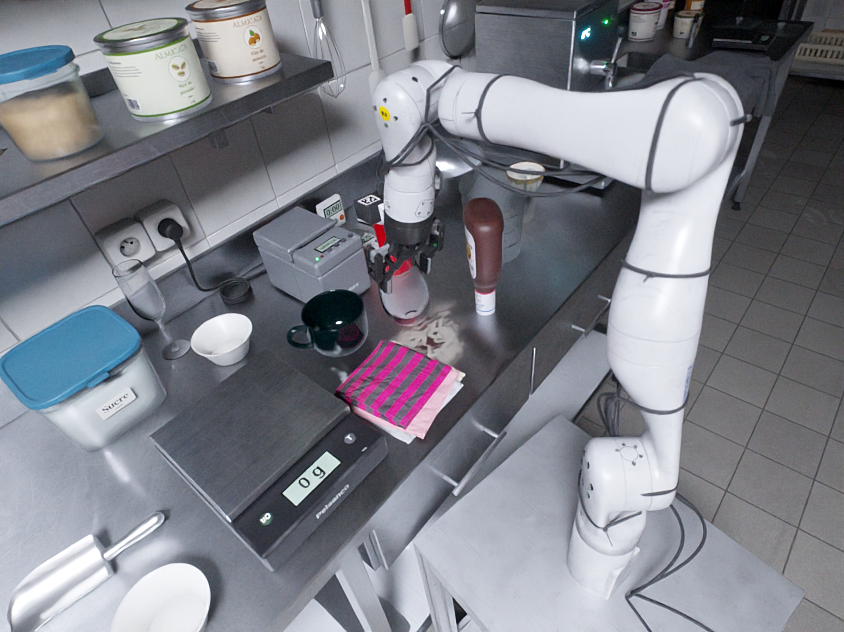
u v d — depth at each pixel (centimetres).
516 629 80.0
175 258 114.3
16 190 64.0
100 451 90.5
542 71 127.2
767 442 176.5
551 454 101.8
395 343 99.7
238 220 122.9
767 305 224.3
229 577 71.9
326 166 137.0
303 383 87.2
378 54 136.0
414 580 134.2
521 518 92.9
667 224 51.4
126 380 88.6
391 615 128.6
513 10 123.4
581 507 72.1
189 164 108.7
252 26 83.2
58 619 70.1
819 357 200.8
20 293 93.9
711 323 219.9
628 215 127.3
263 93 83.9
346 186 140.4
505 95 52.4
